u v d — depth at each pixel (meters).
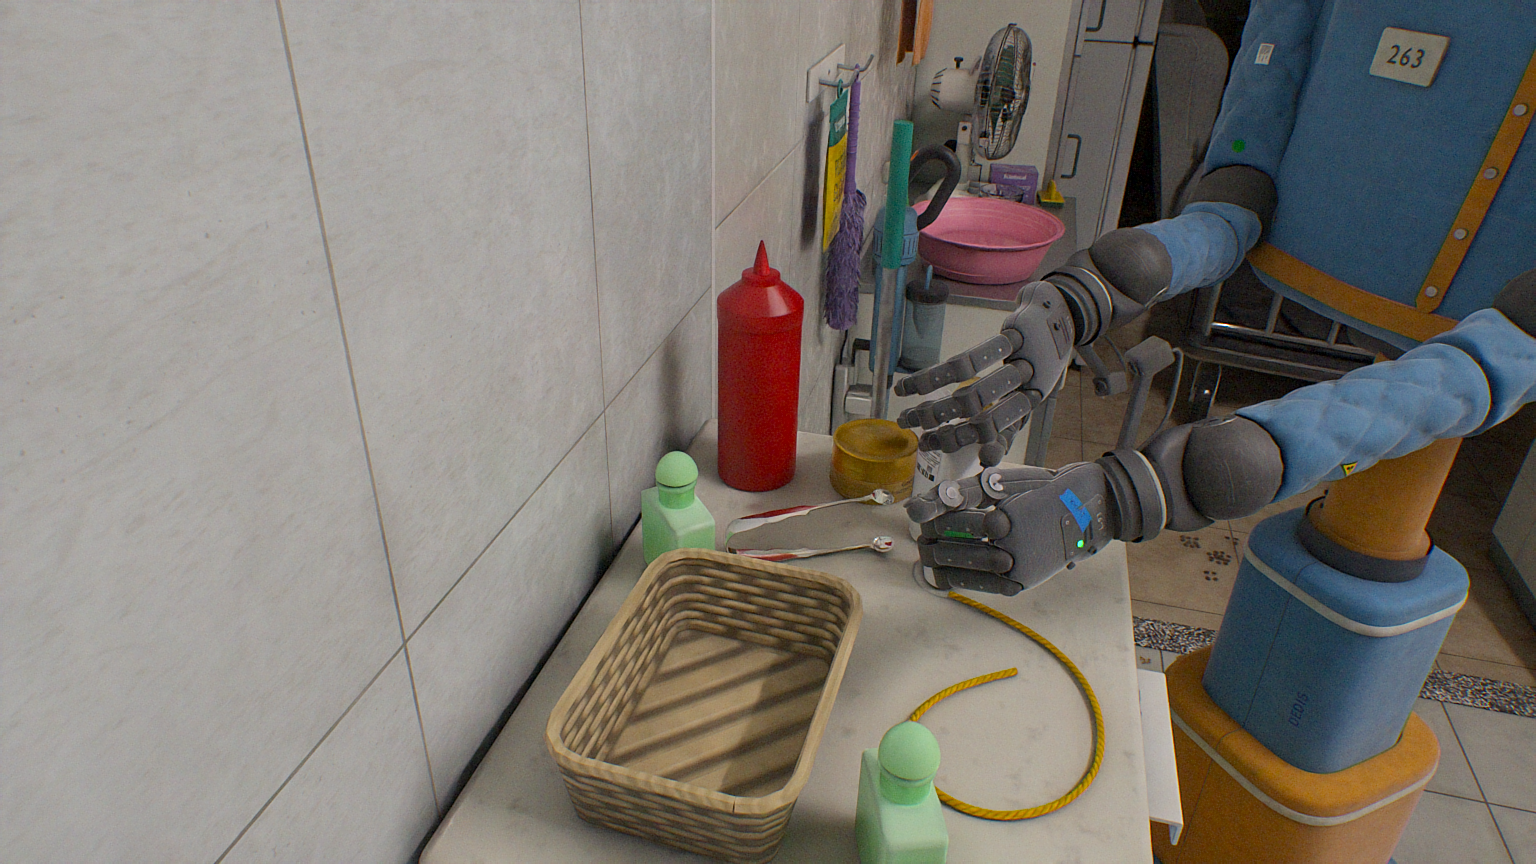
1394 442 0.697
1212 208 0.979
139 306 0.372
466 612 0.657
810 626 0.761
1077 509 0.661
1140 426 3.342
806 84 1.440
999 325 2.126
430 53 0.527
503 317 0.647
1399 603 1.053
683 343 1.027
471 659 0.673
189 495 0.410
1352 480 1.074
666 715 0.713
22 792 0.355
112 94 0.348
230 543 0.437
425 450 0.579
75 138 0.337
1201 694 1.264
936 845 0.548
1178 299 4.343
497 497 0.676
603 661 0.675
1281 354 3.170
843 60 1.654
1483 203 0.828
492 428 0.654
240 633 0.451
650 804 0.591
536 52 0.638
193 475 0.410
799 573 0.749
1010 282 2.168
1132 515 0.668
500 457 0.671
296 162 0.442
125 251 0.363
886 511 0.953
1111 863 0.622
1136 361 0.674
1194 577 2.634
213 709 0.442
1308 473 0.682
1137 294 0.813
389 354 0.531
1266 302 3.550
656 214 0.894
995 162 2.787
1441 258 0.856
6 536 0.334
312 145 0.450
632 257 0.853
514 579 0.720
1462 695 2.272
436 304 0.568
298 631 0.491
